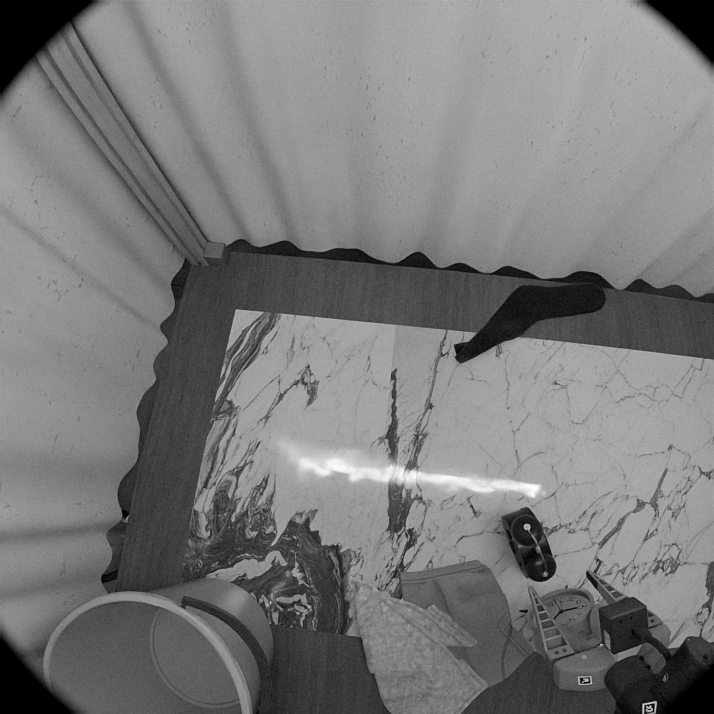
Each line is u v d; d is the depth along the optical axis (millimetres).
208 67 457
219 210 747
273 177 638
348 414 727
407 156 555
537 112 457
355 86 463
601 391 733
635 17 326
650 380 737
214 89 488
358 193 660
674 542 649
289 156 583
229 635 457
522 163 536
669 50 343
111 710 460
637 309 783
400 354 760
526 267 798
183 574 649
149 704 526
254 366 757
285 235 821
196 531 670
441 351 761
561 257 728
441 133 532
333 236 793
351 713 583
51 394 512
